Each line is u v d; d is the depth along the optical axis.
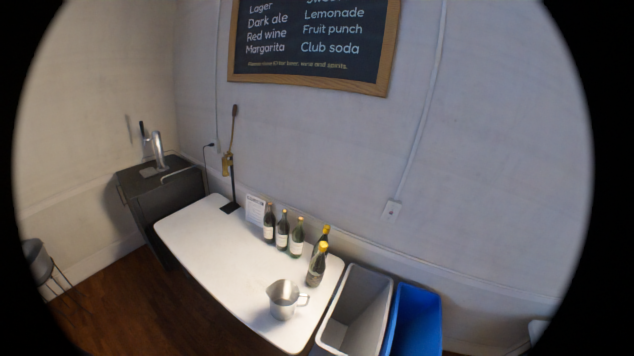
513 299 0.522
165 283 1.217
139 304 0.959
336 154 0.857
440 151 0.615
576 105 0.219
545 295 0.377
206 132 1.354
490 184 0.533
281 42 0.783
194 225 1.070
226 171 1.148
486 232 0.580
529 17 0.241
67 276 0.716
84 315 0.616
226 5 0.866
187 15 1.066
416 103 0.609
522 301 0.485
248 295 0.722
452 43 0.461
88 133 0.876
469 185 0.584
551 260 0.375
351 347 0.781
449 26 0.441
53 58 0.444
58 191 0.704
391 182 0.762
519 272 0.497
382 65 0.604
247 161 1.198
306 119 0.875
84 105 0.791
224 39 0.962
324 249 0.703
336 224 0.994
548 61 0.259
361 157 0.799
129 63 0.999
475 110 0.498
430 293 0.741
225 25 0.922
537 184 0.408
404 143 0.682
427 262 0.763
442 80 0.529
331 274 0.887
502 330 0.568
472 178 0.571
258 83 0.946
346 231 0.961
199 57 1.132
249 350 0.909
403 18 0.514
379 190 0.803
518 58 0.338
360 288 0.966
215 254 0.903
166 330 0.868
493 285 0.580
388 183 0.771
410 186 0.722
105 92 0.912
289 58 0.794
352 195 0.884
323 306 0.715
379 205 0.826
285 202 1.141
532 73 0.322
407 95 0.616
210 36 1.013
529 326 0.377
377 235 0.882
